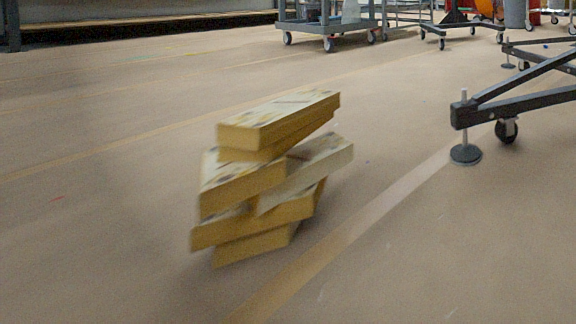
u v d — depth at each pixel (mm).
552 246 603
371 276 557
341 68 1859
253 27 4200
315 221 679
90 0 3818
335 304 524
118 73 2078
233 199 569
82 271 661
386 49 2386
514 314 499
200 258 637
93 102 1571
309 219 686
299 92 735
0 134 1323
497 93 905
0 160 1124
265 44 2829
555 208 689
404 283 542
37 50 3123
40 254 720
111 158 1040
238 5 4708
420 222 653
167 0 4200
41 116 1460
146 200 821
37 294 636
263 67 1984
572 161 855
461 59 1993
